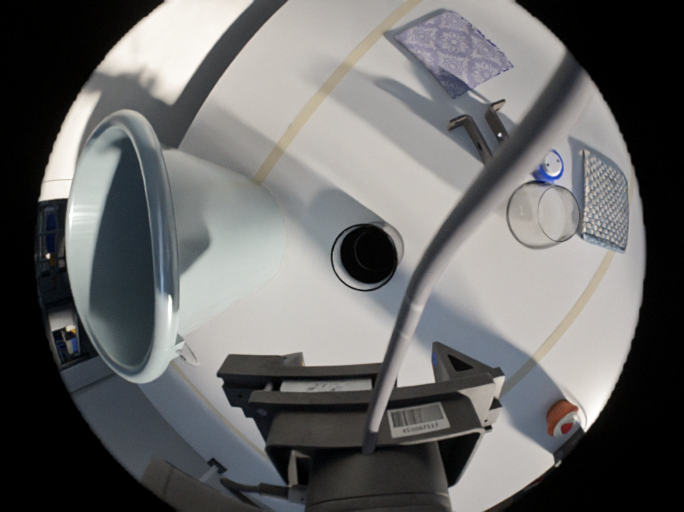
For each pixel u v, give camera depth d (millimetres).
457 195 343
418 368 383
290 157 403
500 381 118
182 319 204
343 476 67
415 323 55
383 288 386
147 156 147
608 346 275
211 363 504
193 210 203
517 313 333
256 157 420
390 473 65
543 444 322
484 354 352
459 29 297
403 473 65
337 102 373
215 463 560
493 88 305
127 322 274
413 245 367
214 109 436
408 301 53
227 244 251
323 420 88
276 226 373
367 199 378
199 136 451
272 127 406
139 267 343
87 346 2244
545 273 315
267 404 94
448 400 89
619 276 265
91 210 253
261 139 414
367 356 404
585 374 295
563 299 308
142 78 385
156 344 162
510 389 343
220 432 537
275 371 113
